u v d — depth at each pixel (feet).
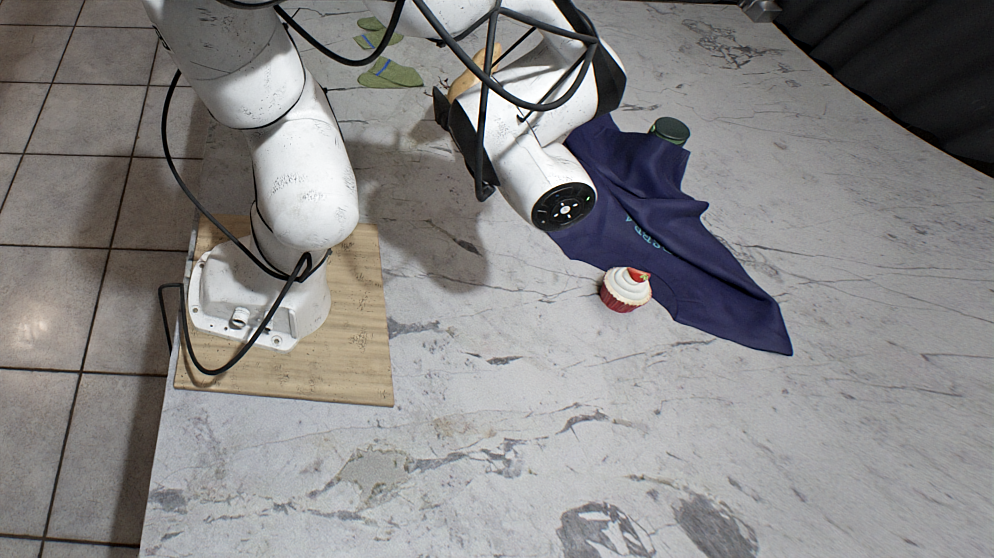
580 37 1.855
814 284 3.223
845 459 2.690
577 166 2.164
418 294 3.225
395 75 4.410
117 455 5.019
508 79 2.159
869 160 3.804
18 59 8.688
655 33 4.744
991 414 2.871
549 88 2.078
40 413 5.265
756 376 2.890
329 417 2.801
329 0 5.155
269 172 2.183
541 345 3.015
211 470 2.657
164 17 1.741
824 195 3.621
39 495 4.816
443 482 2.601
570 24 1.901
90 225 6.636
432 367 2.953
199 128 7.644
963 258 3.359
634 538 2.449
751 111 4.121
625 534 2.456
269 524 2.508
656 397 2.821
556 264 3.333
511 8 1.780
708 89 4.284
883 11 4.187
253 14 1.785
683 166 3.569
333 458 2.680
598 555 2.409
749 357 2.950
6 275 6.227
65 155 7.379
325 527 2.495
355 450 2.701
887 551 2.518
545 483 2.584
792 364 2.934
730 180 3.709
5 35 9.093
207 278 3.027
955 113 3.880
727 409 2.785
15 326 5.834
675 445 2.679
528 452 2.673
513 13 1.716
